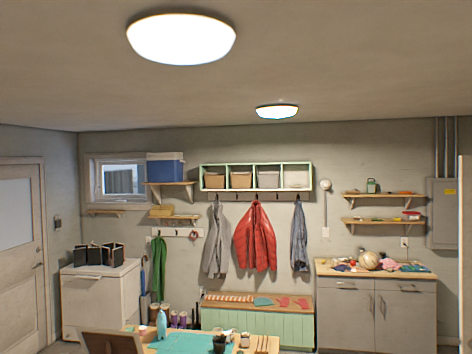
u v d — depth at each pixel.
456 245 3.321
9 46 1.047
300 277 3.736
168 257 4.030
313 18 0.892
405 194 3.336
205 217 3.923
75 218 4.137
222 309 3.521
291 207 3.728
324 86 1.785
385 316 3.173
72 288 3.631
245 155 3.806
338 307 3.254
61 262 3.865
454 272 3.430
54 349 3.549
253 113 2.837
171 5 0.796
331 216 3.648
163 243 3.971
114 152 4.118
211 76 1.509
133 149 4.068
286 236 3.750
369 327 3.205
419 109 2.810
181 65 1.317
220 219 3.778
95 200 4.298
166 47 0.890
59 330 3.795
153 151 4.019
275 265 3.633
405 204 3.490
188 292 3.998
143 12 0.824
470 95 2.173
